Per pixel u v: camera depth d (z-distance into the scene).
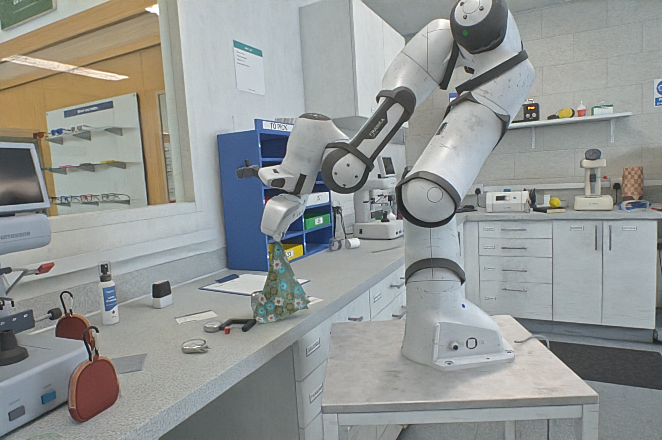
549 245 2.997
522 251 3.083
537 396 0.685
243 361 0.861
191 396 0.734
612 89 3.225
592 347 2.814
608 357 2.656
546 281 3.034
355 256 1.856
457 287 0.833
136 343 0.979
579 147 3.372
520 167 3.585
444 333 0.812
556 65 3.375
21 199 0.686
